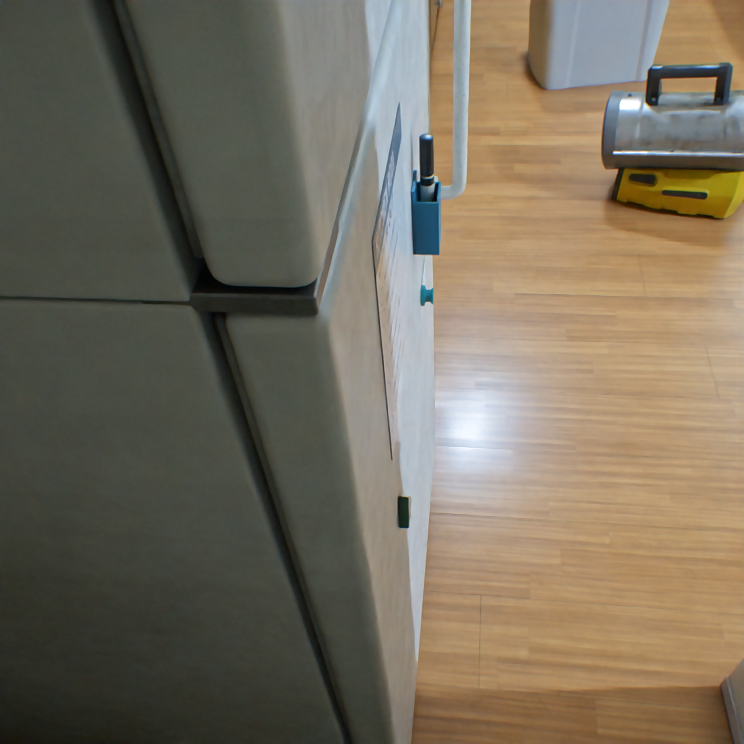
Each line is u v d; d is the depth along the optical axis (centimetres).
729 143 210.4
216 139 30.4
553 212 239.9
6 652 82.5
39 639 78.1
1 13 27.4
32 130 31.1
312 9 32.1
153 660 79.1
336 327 40.7
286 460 47.6
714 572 152.3
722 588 149.8
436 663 143.2
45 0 26.9
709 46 312.5
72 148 31.5
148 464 49.8
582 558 156.3
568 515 163.5
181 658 77.7
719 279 213.0
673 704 135.4
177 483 51.2
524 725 134.5
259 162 31.0
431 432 148.2
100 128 30.7
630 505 164.3
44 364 42.9
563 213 239.2
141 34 27.7
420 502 121.7
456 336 204.0
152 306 38.4
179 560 60.2
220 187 32.2
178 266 36.2
